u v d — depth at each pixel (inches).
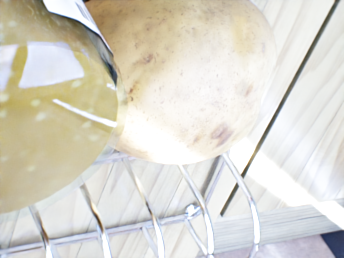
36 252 18.03
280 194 20.87
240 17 12.76
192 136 12.63
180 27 12.25
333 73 18.05
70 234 18.09
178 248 20.59
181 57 12.11
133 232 19.15
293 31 16.39
